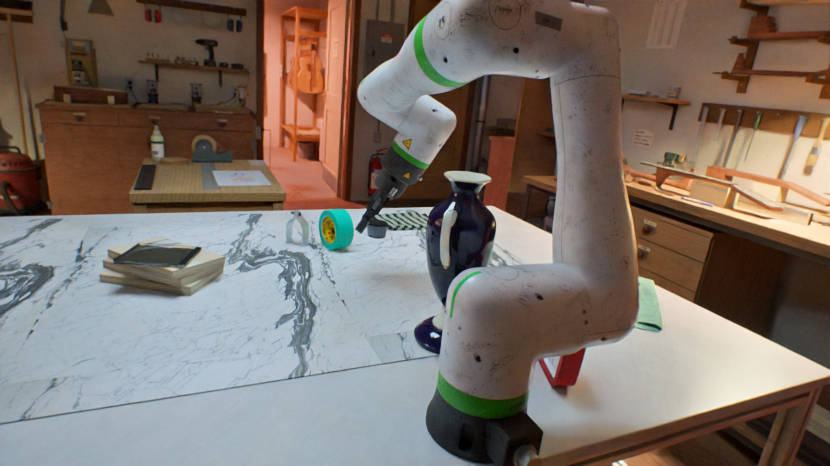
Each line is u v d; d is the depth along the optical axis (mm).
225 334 920
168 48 4098
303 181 5815
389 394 796
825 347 2162
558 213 750
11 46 3631
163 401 730
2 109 3789
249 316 994
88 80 3857
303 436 687
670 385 896
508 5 643
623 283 700
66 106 3429
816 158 2123
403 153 1123
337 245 1376
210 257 1121
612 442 745
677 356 1002
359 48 4709
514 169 3647
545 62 701
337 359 875
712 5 2578
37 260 1156
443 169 5501
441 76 756
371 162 5008
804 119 2164
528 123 3574
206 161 2379
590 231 706
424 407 773
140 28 3979
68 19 3779
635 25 3033
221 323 957
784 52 2271
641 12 2988
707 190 2008
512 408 665
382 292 1163
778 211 1862
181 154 3825
